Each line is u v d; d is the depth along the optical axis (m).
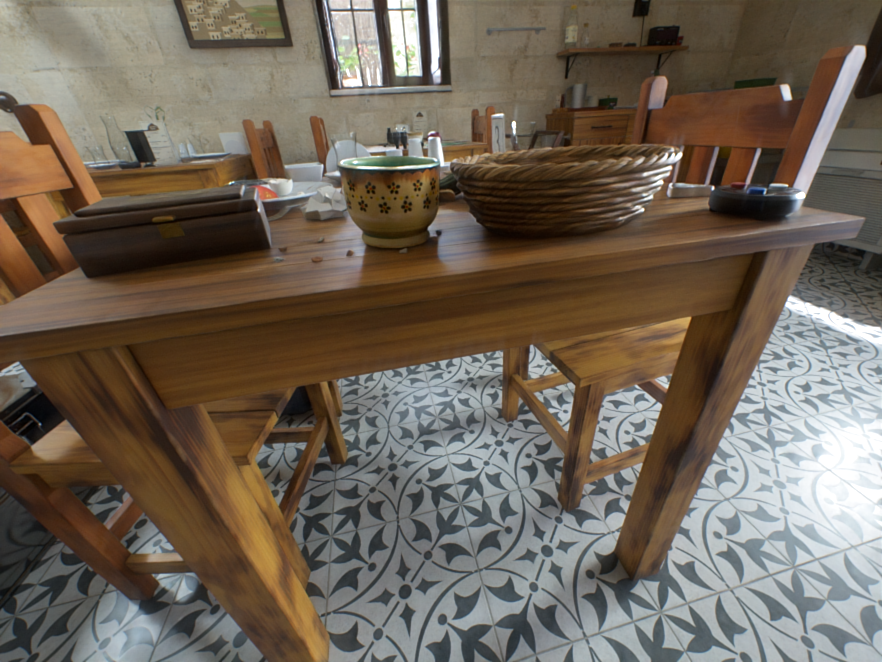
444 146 1.854
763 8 2.477
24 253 0.593
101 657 0.690
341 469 1.041
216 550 0.415
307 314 0.280
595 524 0.863
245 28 2.026
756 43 2.553
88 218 0.311
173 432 0.332
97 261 0.326
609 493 0.931
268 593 0.479
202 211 0.343
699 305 0.417
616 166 0.310
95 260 0.325
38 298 0.292
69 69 1.958
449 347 0.365
